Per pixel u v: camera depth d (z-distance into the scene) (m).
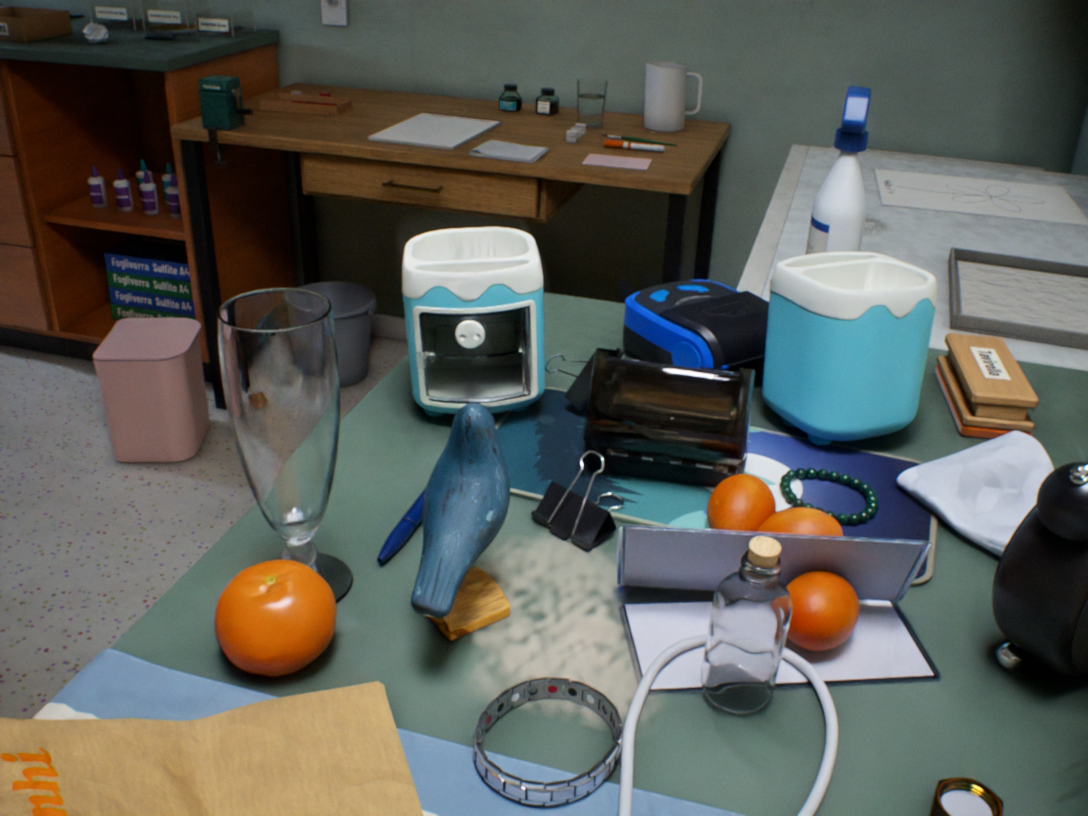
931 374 0.916
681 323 0.854
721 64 2.580
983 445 0.734
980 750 0.522
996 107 2.438
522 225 2.934
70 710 0.522
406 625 0.595
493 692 0.549
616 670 0.566
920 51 2.433
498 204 2.280
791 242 1.355
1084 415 0.855
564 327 0.982
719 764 0.510
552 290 2.998
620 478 0.739
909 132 2.521
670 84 2.452
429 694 0.547
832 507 0.713
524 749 0.515
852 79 2.505
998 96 2.426
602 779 0.491
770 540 0.503
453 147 2.285
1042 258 1.334
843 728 0.533
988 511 0.704
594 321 0.997
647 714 0.539
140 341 2.471
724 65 2.579
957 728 0.535
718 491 0.663
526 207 2.264
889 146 2.550
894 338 0.737
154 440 2.497
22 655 1.910
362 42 2.829
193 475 2.484
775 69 2.548
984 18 2.361
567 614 0.608
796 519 0.626
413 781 0.493
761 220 2.727
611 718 0.527
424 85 2.832
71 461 2.522
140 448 2.505
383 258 3.115
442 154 2.248
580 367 0.906
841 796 0.494
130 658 0.558
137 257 2.890
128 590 2.091
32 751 0.438
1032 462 0.712
